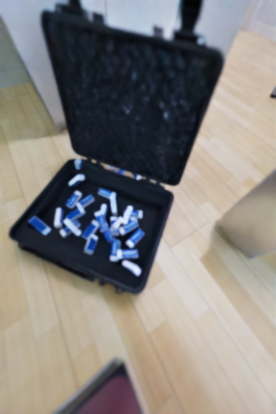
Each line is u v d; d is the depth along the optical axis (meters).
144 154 0.535
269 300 0.501
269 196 0.380
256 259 0.560
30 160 0.738
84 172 0.615
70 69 0.439
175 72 0.366
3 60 0.940
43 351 0.424
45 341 0.433
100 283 0.431
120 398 0.252
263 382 0.416
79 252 0.470
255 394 0.405
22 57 0.564
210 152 0.813
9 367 0.409
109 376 0.316
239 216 0.485
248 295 0.505
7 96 0.968
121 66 0.391
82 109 0.505
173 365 0.420
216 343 0.445
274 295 0.509
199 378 0.411
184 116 0.414
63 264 0.501
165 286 0.507
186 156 0.483
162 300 0.488
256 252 0.494
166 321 0.463
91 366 0.413
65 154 0.765
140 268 0.495
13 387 0.394
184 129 0.436
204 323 0.465
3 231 0.572
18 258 0.530
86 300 0.480
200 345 0.441
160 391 0.398
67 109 0.521
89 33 0.374
